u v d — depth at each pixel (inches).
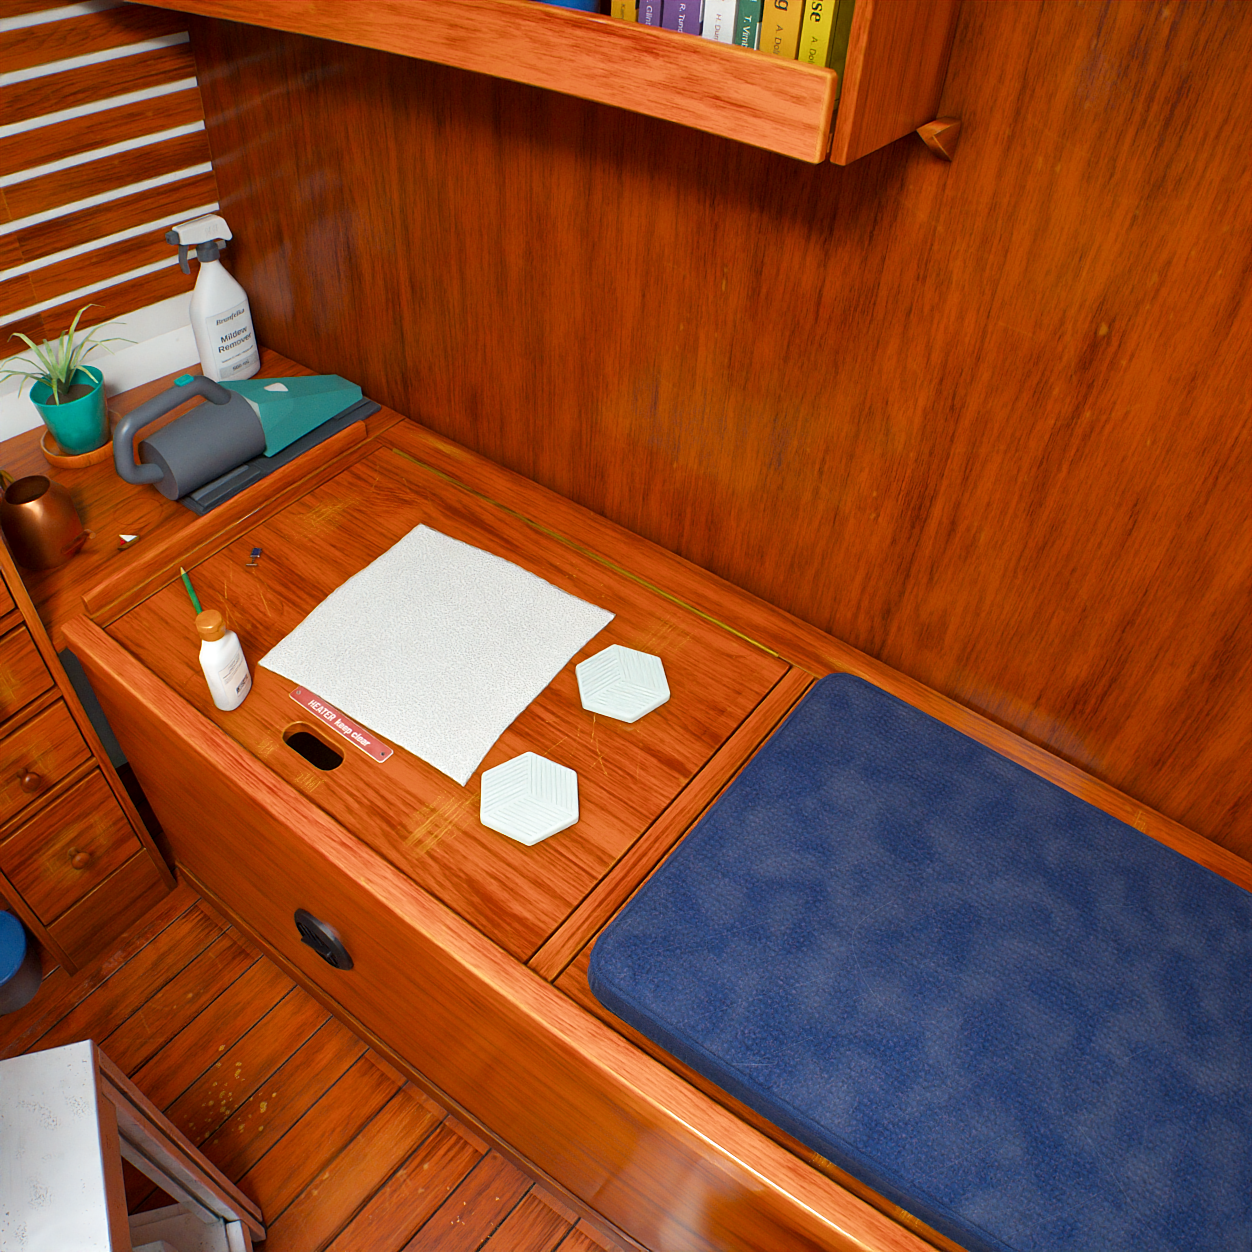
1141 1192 27.87
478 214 44.93
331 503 51.62
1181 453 31.73
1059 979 32.79
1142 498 33.57
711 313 40.53
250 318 57.52
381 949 40.32
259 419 51.64
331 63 44.56
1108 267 29.75
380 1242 46.58
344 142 47.28
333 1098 51.57
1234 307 27.96
